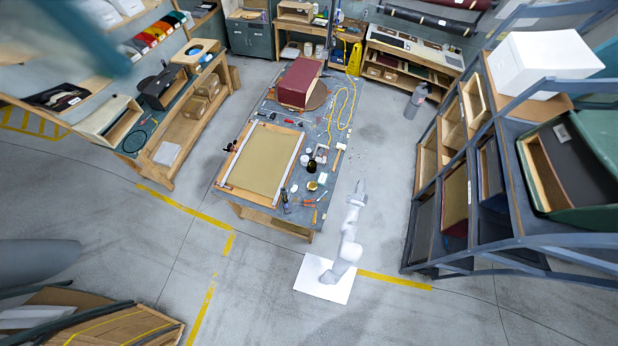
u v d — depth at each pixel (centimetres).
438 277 228.6
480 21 287.7
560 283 244.6
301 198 192.5
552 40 148.0
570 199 93.8
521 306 229.4
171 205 269.9
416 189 288.4
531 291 237.5
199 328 205.6
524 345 213.8
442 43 327.8
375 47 321.7
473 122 174.0
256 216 254.9
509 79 142.4
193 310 213.8
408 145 331.0
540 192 105.7
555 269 251.6
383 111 360.1
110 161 294.8
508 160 119.7
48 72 171.8
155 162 278.2
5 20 6.6
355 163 311.3
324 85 250.8
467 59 333.6
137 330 167.5
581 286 245.5
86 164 290.4
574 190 93.7
